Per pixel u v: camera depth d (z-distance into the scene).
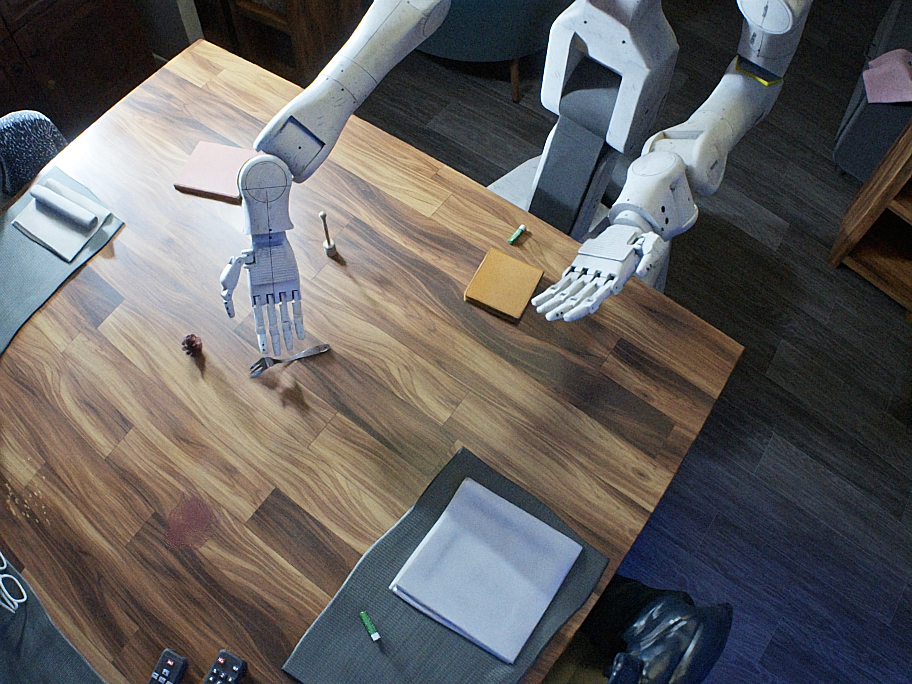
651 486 0.988
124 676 0.843
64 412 1.021
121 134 1.292
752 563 1.661
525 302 1.100
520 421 1.032
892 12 2.303
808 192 2.232
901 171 1.632
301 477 0.987
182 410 1.029
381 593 0.914
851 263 2.021
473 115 2.333
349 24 2.254
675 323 1.111
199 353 1.073
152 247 1.164
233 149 1.249
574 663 1.134
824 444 1.810
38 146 1.285
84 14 1.870
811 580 1.634
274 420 1.025
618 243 0.799
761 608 1.606
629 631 0.915
